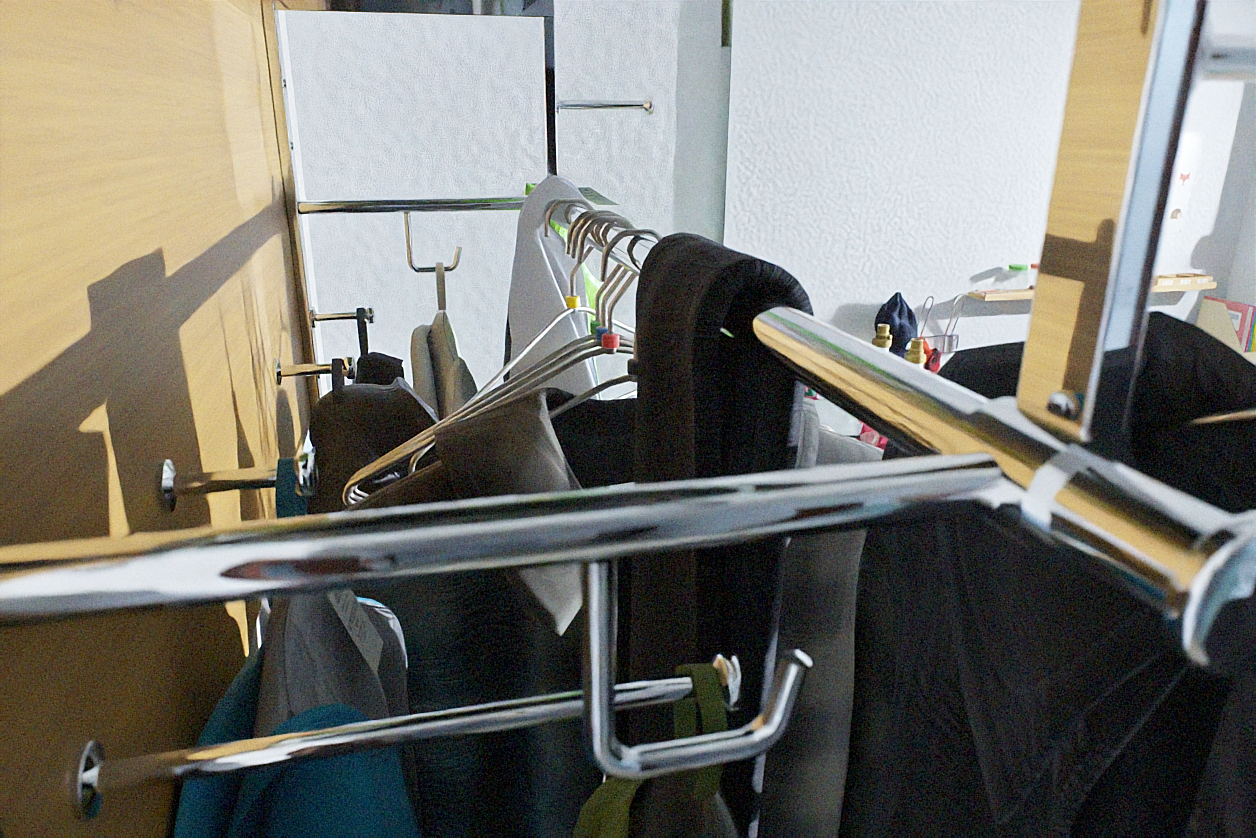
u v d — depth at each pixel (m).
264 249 0.716
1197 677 0.327
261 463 0.627
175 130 0.456
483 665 0.634
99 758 0.278
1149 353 0.307
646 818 0.364
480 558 0.182
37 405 0.264
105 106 0.348
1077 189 0.200
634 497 0.192
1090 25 0.193
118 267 0.348
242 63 0.680
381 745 0.293
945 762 0.403
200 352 0.472
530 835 0.717
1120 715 0.285
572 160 1.350
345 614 0.424
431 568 0.180
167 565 0.168
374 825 0.392
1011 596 0.344
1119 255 0.191
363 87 1.248
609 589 0.198
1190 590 0.160
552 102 0.895
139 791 0.326
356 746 0.291
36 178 0.276
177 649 0.388
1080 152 0.199
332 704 0.391
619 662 0.717
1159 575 0.171
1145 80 0.180
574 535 0.186
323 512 0.725
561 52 1.298
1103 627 0.293
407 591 0.590
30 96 0.276
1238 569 0.158
